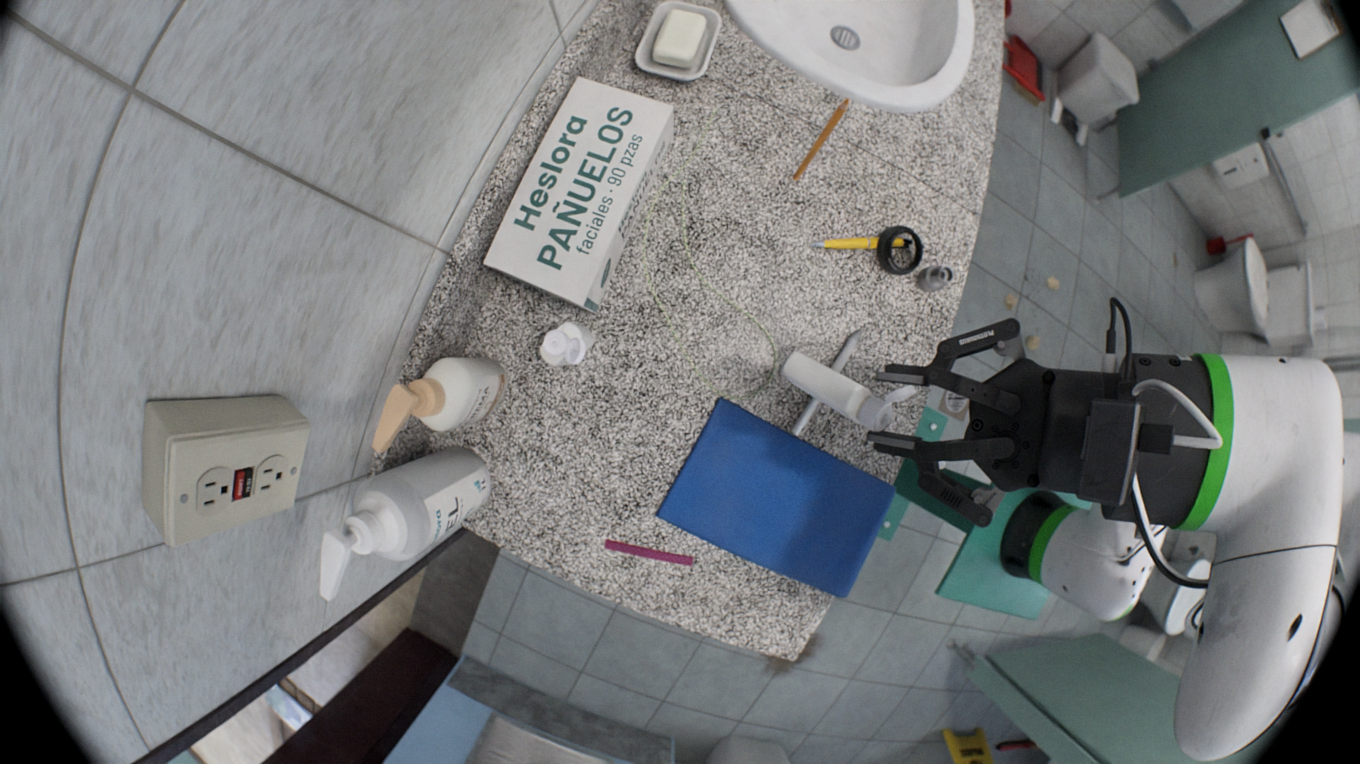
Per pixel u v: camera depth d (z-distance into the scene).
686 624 0.445
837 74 0.494
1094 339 1.295
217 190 0.140
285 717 0.702
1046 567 0.423
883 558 1.226
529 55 0.368
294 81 0.159
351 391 0.320
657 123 0.428
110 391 0.091
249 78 0.131
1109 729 0.420
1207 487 0.096
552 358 0.401
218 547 0.178
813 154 0.425
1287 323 0.683
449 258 0.396
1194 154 0.758
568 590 1.220
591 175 0.422
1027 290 1.313
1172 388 0.105
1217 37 0.523
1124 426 0.110
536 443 0.467
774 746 1.119
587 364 0.476
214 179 0.135
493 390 0.426
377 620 1.191
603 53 0.470
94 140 0.057
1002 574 0.524
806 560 0.447
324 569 0.227
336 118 0.202
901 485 0.933
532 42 0.361
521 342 0.478
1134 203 1.358
